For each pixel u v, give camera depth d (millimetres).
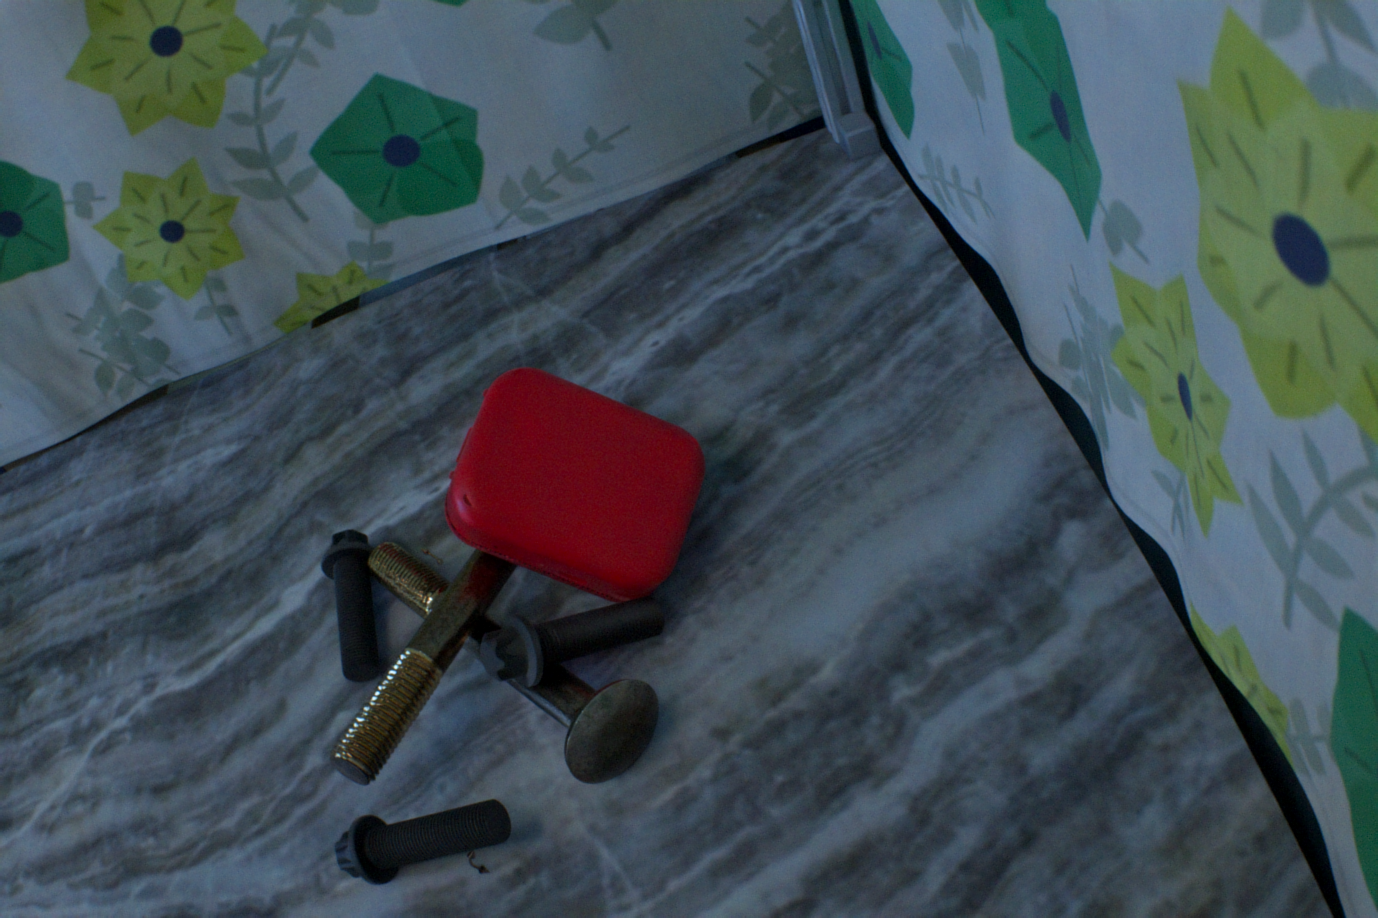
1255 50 207
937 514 454
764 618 447
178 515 590
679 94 614
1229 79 221
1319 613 291
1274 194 227
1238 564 328
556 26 566
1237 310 265
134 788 479
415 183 622
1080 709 383
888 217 575
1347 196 205
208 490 595
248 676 502
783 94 633
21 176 554
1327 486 262
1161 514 400
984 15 370
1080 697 386
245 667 506
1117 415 395
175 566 565
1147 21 262
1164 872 337
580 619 432
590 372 564
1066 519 434
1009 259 483
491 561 455
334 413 603
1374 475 237
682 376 544
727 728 420
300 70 559
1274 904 317
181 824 459
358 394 607
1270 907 317
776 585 455
